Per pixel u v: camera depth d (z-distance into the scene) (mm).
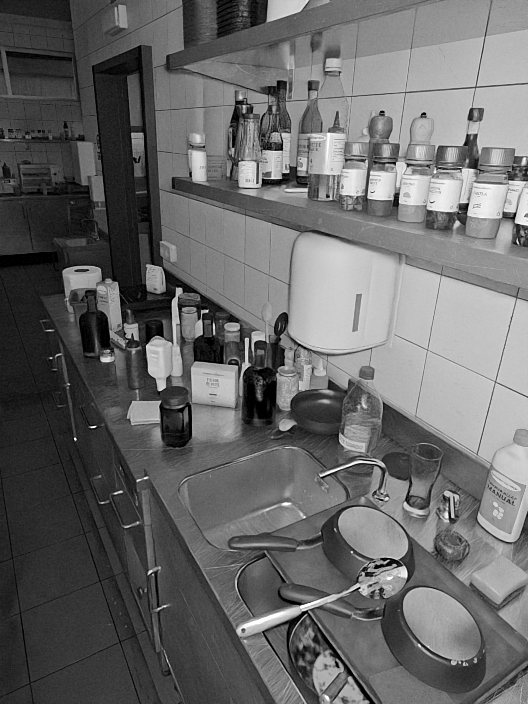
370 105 1275
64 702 1573
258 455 1329
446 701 731
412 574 962
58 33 6421
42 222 6525
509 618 890
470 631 806
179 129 2375
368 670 794
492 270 617
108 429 1506
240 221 2007
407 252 733
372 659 811
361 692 954
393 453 1333
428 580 960
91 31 3378
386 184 839
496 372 1094
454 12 800
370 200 862
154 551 1413
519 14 799
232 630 867
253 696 863
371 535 981
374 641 840
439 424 1269
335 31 971
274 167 1342
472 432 1182
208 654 1092
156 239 2874
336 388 1601
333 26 787
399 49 1142
